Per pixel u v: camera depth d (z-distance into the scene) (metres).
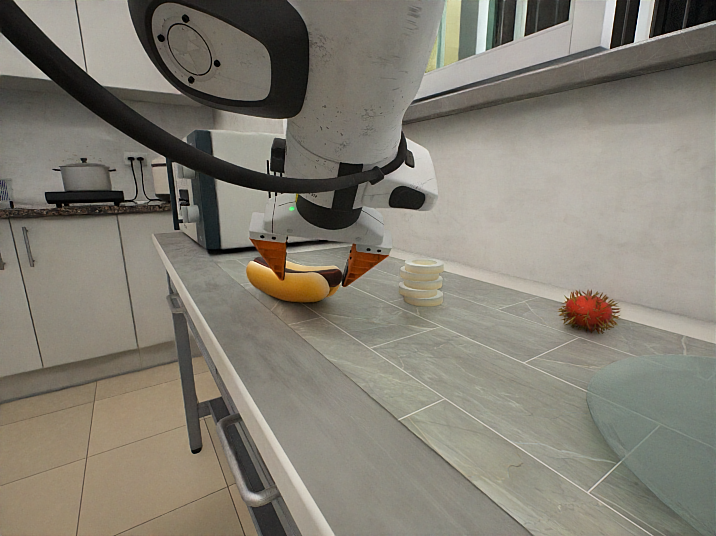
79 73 0.091
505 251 0.603
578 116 0.481
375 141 0.241
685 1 1.461
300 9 0.182
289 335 0.362
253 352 0.326
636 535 0.153
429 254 0.759
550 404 0.245
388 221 0.864
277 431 0.222
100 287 1.634
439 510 0.167
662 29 1.534
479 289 0.510
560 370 0.289
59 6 1.563
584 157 0.481
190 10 0.178
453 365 0.298
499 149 0.587
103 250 1.613
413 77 0.211
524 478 0.184
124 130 0.102
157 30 0.192
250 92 0.206
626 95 0.432
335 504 0.171
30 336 1.531
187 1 0.173
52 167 1.884
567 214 0.509
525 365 0.297
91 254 1.591
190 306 0.474
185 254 0.784
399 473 0.189
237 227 0.775
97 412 1.511
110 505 1.070
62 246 1.530
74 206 1.566
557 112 0.503
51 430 1.400
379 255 0.398
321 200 0.277
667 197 0.412
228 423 0.361
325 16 0.180
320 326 0.382
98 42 1.658
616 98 0.441
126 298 1.699
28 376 1.605
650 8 0.517
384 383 0.272
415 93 0.228
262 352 0.326
